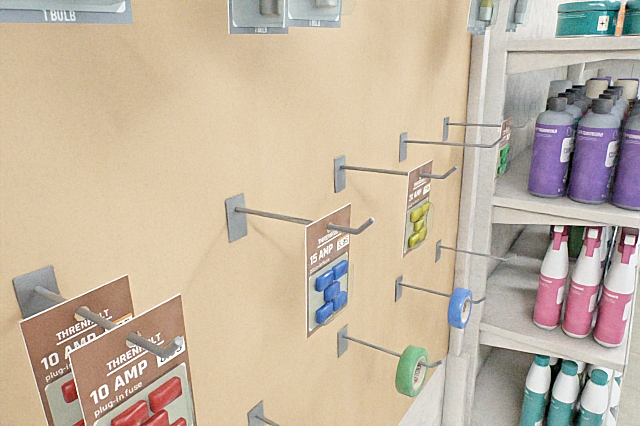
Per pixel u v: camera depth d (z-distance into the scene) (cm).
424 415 103.6
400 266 76.5
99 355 21.6
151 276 35.9
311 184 51.5
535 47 87.0
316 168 51.8
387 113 63.4
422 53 69.4
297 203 50.0
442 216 89.5
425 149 76.7
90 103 29.7
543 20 133.9
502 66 91.2
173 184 36.1
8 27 25.2
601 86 128.7
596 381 105.2
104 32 29.6
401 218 73.5
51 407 25.4
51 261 29.3
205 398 43.3
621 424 187.5
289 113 46.3
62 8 18.3
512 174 115.6
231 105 39.7
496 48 90.8
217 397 44.7
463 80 86.1
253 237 45.0
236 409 47.4
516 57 90.4
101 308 26.8
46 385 25.0
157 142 34.3
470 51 86.6
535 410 113.2
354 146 57.7
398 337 81.4
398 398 86.9
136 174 33.3
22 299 28.1
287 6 29.1
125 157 32.4
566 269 102.6
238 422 48.1
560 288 102.7
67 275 30.4
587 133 89.3
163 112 34.3
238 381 46.9
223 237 41.7
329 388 63.4
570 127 92.2
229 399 46.3
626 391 205.0
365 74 56.9
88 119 29.7
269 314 49.3
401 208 72.8
